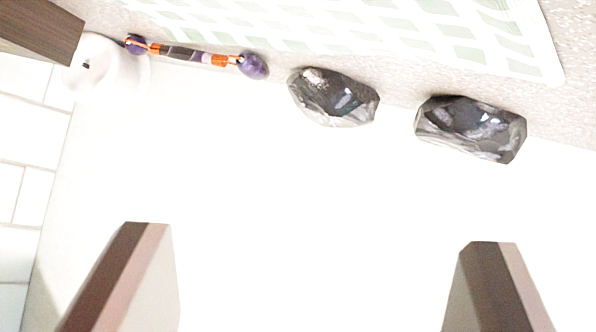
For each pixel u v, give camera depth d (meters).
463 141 0.444
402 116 0.600
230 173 0.671
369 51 0.374
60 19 0.520
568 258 0.518
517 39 0.256
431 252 0.571
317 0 0.302
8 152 0.702
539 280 0.526
